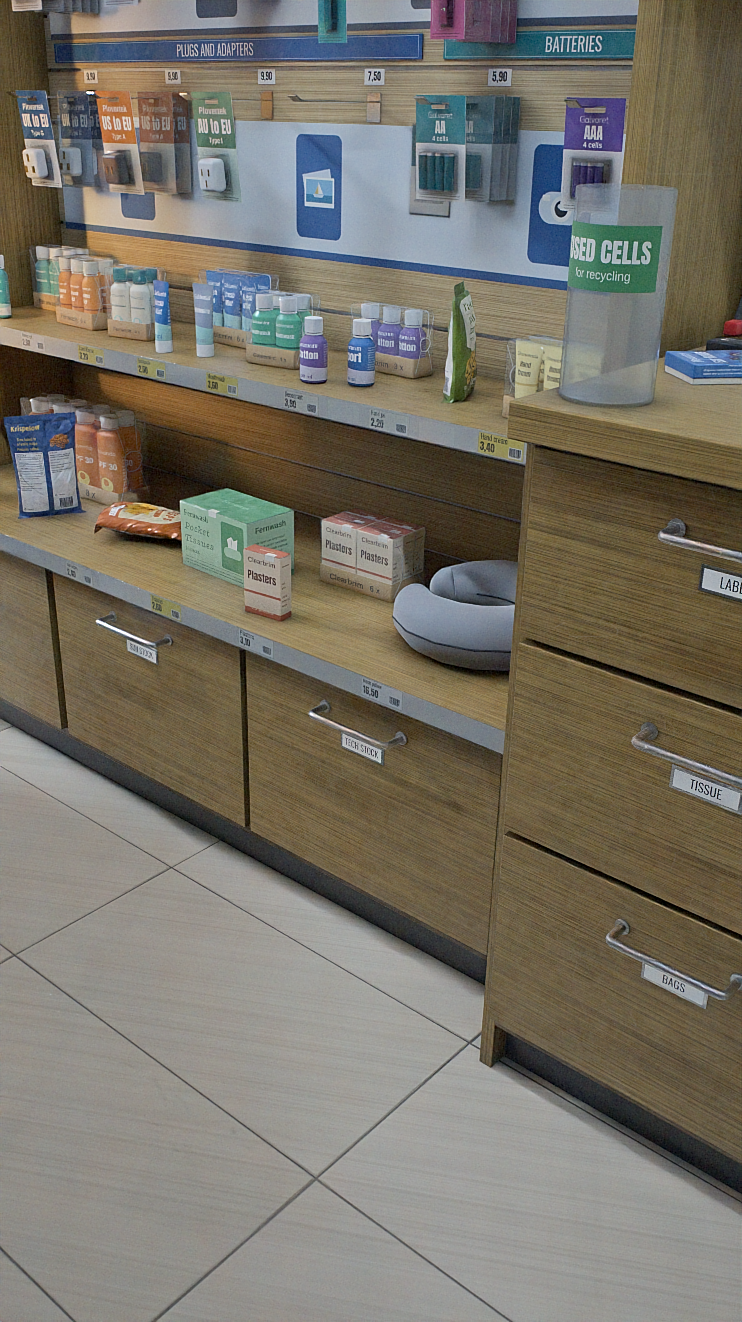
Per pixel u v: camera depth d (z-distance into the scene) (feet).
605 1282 4.317
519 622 4.382
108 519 6.815
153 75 7.020
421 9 5.721
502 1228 4.522
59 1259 4.367
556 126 5.459
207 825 6.893
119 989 5.702
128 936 6.064
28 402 8.244
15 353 8.054
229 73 6.634
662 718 4.025
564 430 3.846
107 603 6.559
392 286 6.361
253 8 6.380
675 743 4.022
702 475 3.579
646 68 4.185
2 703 8.048
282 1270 4.347
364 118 6.138
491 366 6.109
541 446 4.018
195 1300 4.231
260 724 6.005
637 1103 4.754
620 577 3.959
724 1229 4.528
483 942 5.434
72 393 8.496
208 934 6.089
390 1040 5.422
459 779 5.207
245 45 6.487
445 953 5.879
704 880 4.120
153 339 6.933
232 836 6.762
